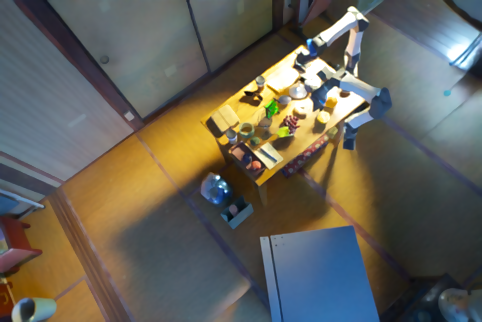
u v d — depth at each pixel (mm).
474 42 2660
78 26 1814
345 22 1501
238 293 2111
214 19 2418
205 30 2442
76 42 1819
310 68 1877
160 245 2324
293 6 2927
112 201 2528
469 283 1942
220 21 2475
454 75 2559
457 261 2002
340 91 1844
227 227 2309
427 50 2696
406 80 2605
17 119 1952
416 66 2647
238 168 2371
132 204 2493
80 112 2230
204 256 2245
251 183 2425
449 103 2463
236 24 2620
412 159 2320
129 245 2357
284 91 1900
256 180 1690
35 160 2285
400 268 2031
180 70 2642
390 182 2274
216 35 2563
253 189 2403
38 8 1566
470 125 2364
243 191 2407
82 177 2661
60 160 2448
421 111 2469
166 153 2641
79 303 2231
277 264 1353
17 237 2270
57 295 2277
